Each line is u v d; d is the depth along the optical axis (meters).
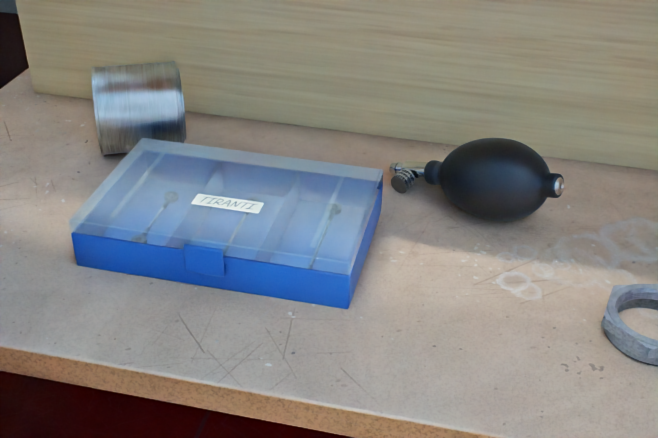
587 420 0.389
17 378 0.650
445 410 0.392
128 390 0.419
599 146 0.582
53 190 0.543
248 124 0.626
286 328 0.437
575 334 0.438
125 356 0.417
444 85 0.582
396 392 0.401
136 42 0.617
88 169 0.566
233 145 0.599
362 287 0.467
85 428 0.610
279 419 0.406
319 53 0.589
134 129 0.552
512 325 0.443
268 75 0.608
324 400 0.395
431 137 0.607
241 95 0.622
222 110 0.633
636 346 0.417
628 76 0.550
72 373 0.422
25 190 0.543
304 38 0.586
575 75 0.557
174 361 0.415
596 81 0.556
